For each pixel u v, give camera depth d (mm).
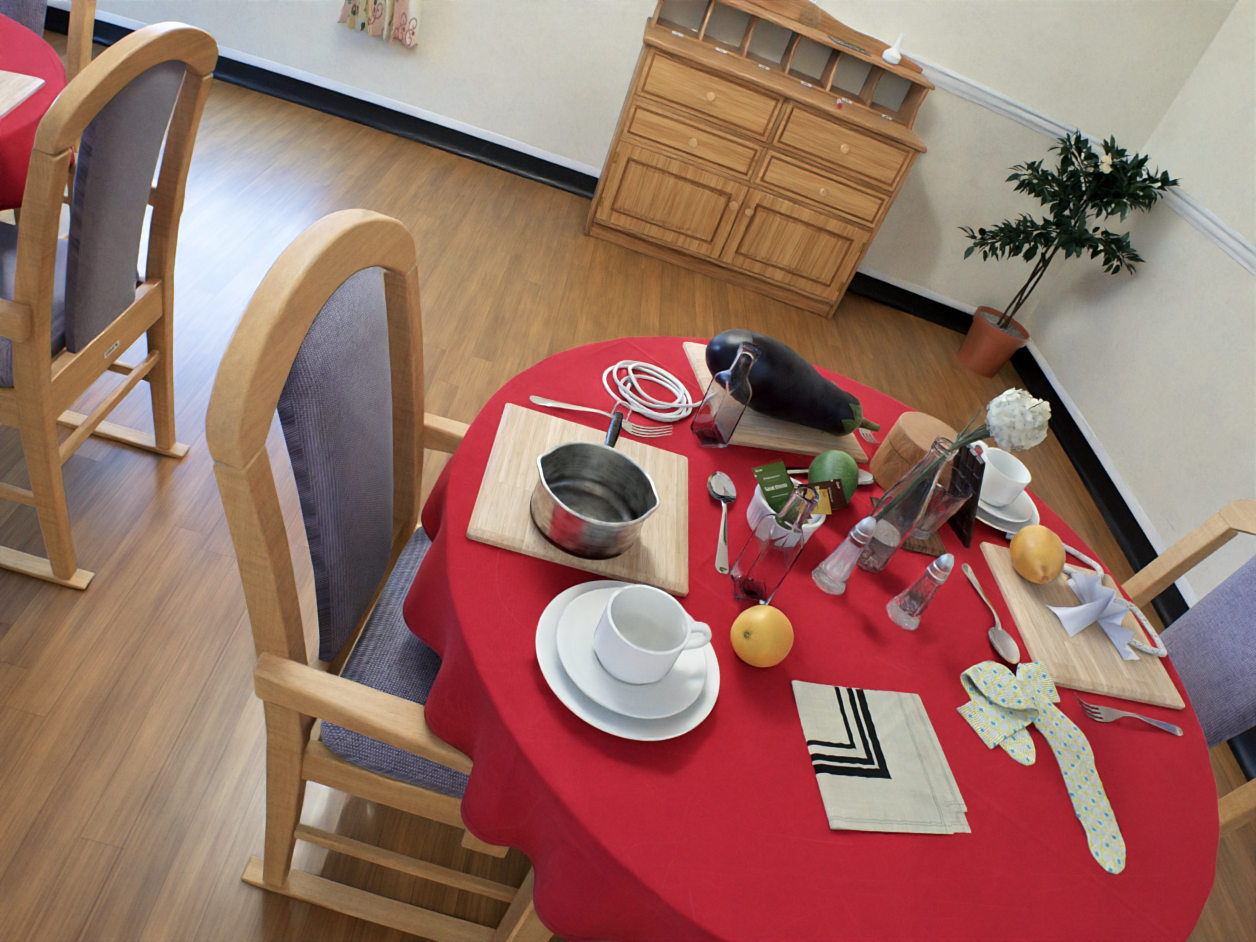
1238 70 2961
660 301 3172
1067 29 3172
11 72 1291
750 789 748
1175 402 2911
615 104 3483
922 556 1120
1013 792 848
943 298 3961
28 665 1337
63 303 1335
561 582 864
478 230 3122
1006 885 755
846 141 3099
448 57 3387
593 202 3356
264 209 2728
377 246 901
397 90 3481
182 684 1415
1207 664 1219
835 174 3188
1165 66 3224
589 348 1237
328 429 824
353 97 3502
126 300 1402
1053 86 3318
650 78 2993
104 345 1371
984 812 815
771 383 1136
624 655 743
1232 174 2886
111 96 1017
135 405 1870
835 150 3123
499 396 1072
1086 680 1013
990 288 3922
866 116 3135
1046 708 960
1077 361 3542
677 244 3408
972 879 748
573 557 882
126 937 1098
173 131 1335
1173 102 3308
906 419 1200
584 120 3532
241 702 1430
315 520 875
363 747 961
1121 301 3352
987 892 742
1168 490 2835
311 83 3465
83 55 1721
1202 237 2972
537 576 859
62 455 1349
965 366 3738
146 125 1166
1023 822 821
